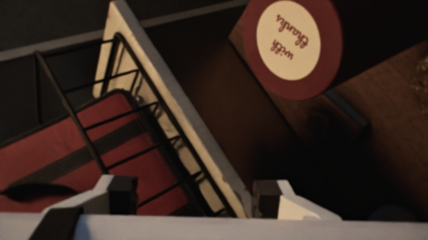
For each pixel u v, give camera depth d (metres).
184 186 0.416
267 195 0.140
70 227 0.093
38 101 0.471
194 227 0.099
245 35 0.288
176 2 0.795
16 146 0.407
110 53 0.470
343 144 0.624
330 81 0.242
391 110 0.564
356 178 0.665
